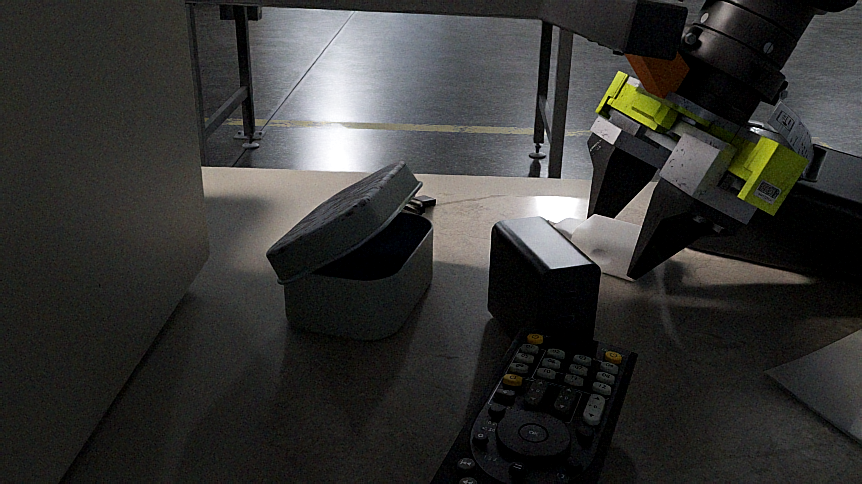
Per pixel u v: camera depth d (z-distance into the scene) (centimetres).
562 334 38.7
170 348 42.4
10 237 27.4
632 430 36.7
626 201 54.1
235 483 33.4
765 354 42.7
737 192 43.6
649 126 51.5
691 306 47.2
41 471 30.1
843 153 56.0
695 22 47.9
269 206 60.0
